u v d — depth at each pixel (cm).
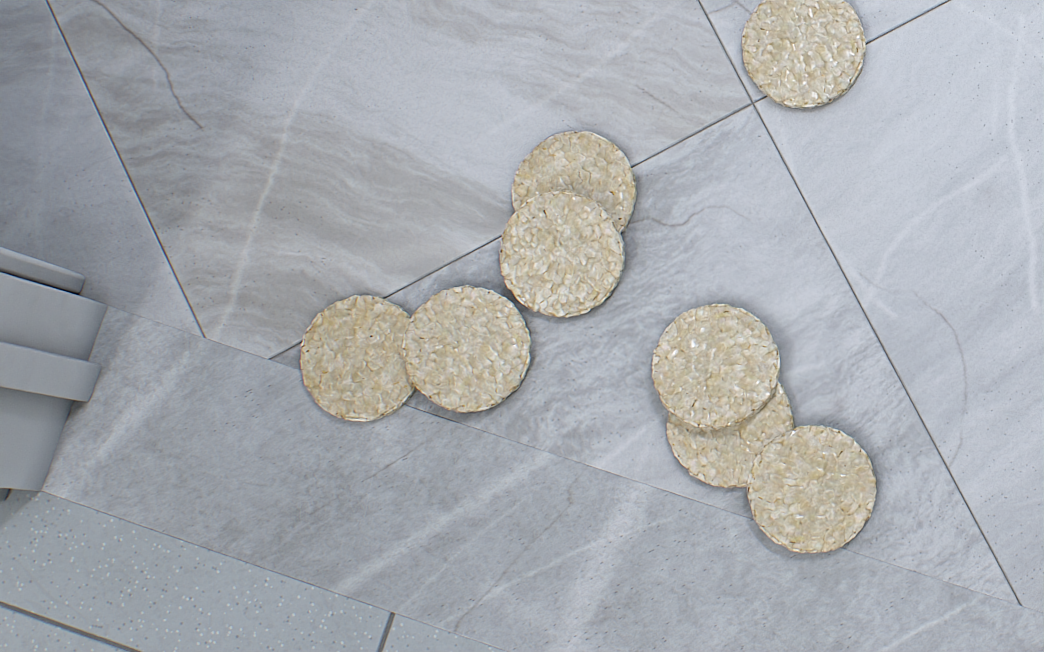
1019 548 171.6
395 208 175.8
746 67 176.6
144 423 173.3
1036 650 170.4
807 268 175.0
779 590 171.2
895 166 176.2
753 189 176.0
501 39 177.9
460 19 178.2
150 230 175.7
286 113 177.1
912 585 171.2
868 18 178.1
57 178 176.3
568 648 170.5
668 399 170.9
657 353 172.0
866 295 174.7
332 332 173.3
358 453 172.9
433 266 175.1
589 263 173.1
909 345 174.1
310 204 175.9
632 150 176.5
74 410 173.4
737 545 171.7
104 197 176.1
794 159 176.3
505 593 171.2
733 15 178.1
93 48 177.9
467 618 170.9
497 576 171.4
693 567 171.5
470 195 176.0
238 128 176.9
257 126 176.9
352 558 171.6
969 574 171.3
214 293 174.9
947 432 173.0
